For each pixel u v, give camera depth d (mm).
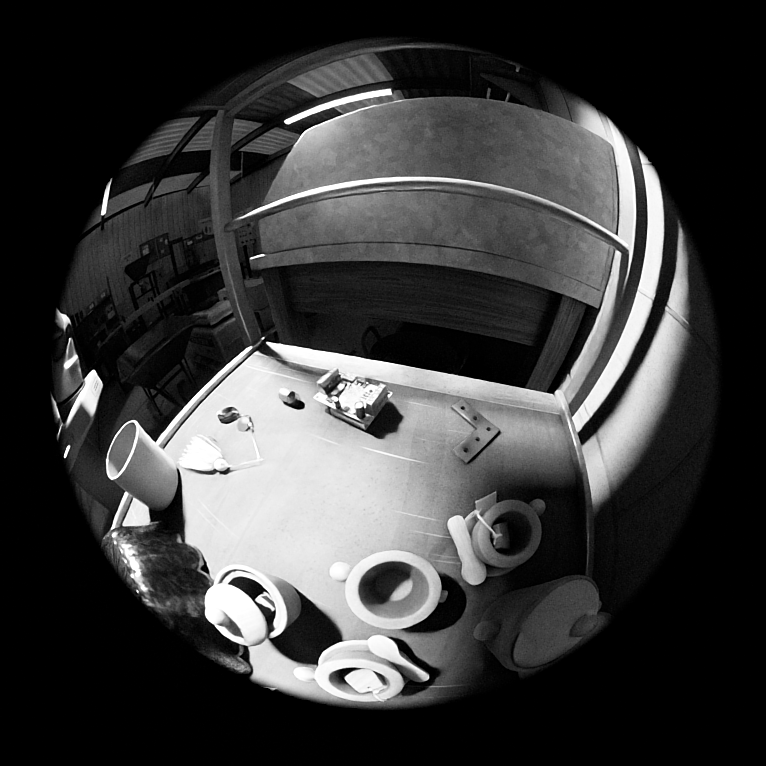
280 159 2221
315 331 1869
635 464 101
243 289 290
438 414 227
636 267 80
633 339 140
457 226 246
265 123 951
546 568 81
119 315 1338
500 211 208
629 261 84
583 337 279
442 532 130
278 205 173
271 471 168
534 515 101
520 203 117
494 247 247
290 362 307
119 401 975
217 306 1200
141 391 1157
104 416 720
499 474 165
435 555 115
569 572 67
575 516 110
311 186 249
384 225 276
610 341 144
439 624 65
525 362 412
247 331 325
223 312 1188
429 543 123
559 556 85
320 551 116
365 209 264
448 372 782
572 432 178
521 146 120
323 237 312
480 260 268
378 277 375
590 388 188
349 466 179
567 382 326
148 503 76
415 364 918
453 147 162
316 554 113
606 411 192
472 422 211
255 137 1134
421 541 125
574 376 211
